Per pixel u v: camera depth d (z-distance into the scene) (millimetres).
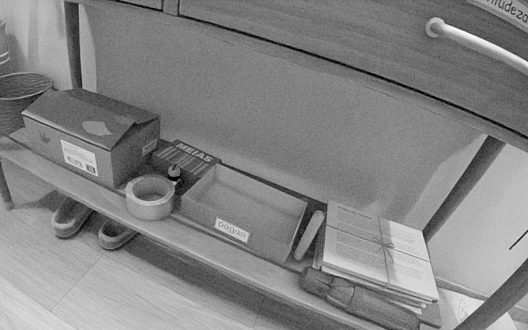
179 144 762
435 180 675
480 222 688
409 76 234
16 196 789
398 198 736
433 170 664
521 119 216
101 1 294
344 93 643
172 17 279
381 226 631
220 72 718
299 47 253
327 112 680
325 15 231
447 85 226
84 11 749
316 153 748
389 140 665
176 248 548
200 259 540
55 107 607
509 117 220
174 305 660
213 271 760
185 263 760
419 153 655
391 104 620
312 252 610
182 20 277
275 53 265
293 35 249
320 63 257
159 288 686
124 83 838
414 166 676
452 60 215
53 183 593
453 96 229
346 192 781
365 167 722
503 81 208
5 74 876
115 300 633
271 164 815
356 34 231
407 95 245
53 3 767
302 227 667
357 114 658
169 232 565
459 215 700
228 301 700
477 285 794
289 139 753
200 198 660
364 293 493
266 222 645
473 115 233
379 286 515
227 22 261
